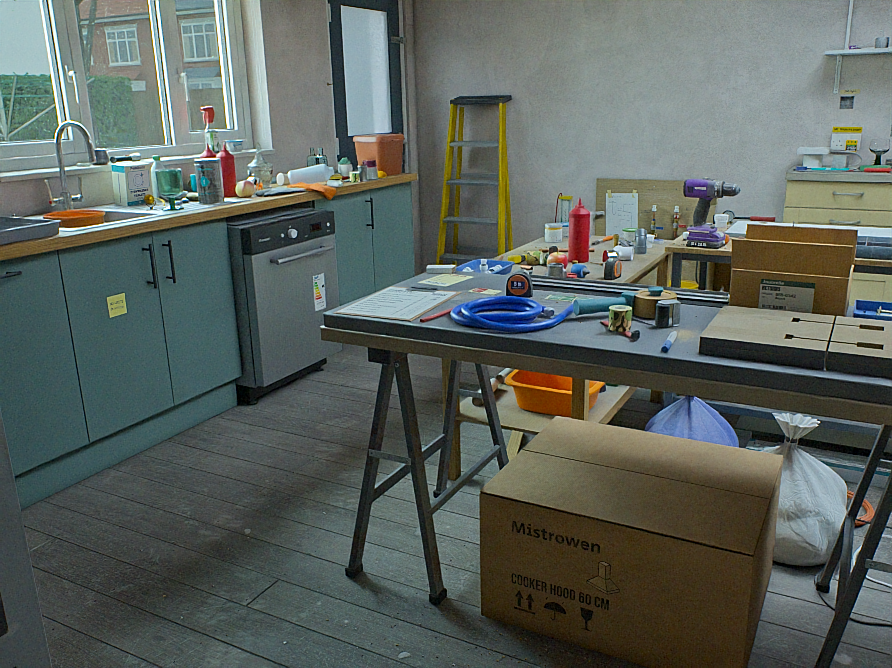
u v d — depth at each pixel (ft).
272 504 8.874
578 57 16.437
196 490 9.237
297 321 11.959
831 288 6.004
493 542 6.611
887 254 8.167
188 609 7.063
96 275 9.195
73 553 7.992
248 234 10.837
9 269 8.257
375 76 17.120
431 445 8.301
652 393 11.498
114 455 9.907
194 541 8.160
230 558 7.841
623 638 6.249
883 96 14.066
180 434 10.810
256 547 8.022
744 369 5.156
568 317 6.397
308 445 10.375
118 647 6.589
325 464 9.821
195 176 12.073
